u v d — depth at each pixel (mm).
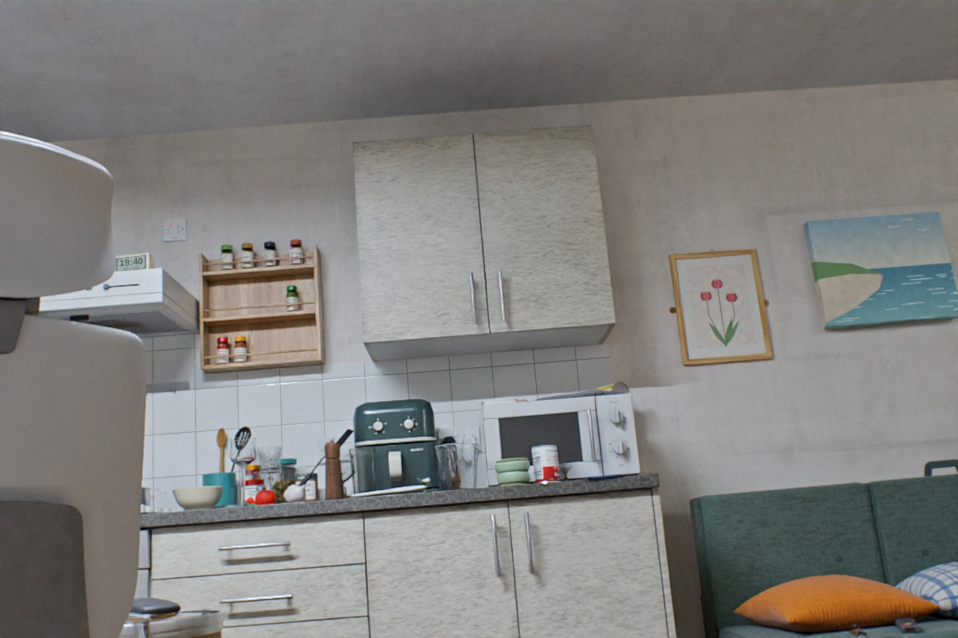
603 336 3186
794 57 3309
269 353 3224
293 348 3308
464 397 3268
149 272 2897
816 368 3308
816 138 3515
